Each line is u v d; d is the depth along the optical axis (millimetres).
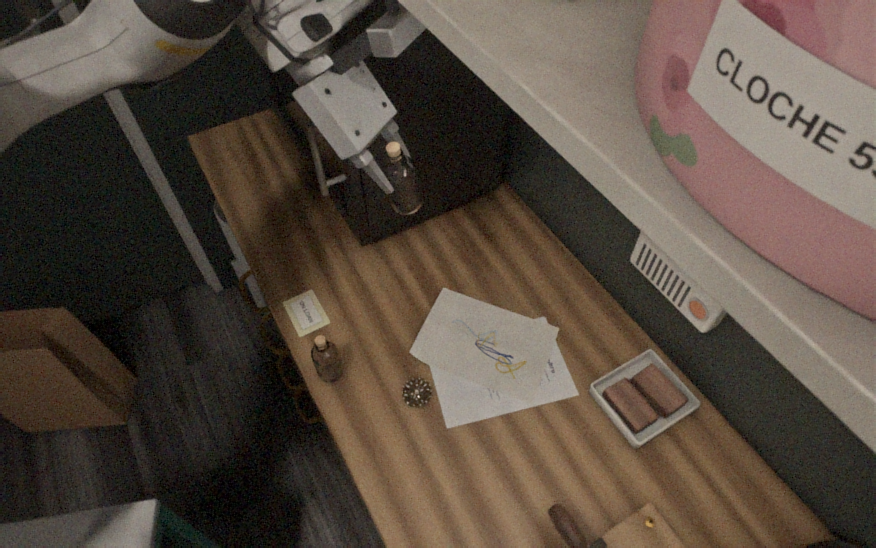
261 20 545
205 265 1988
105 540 848
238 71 1565
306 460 1739
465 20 374
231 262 2032
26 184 1559
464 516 788
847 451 700
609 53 351
